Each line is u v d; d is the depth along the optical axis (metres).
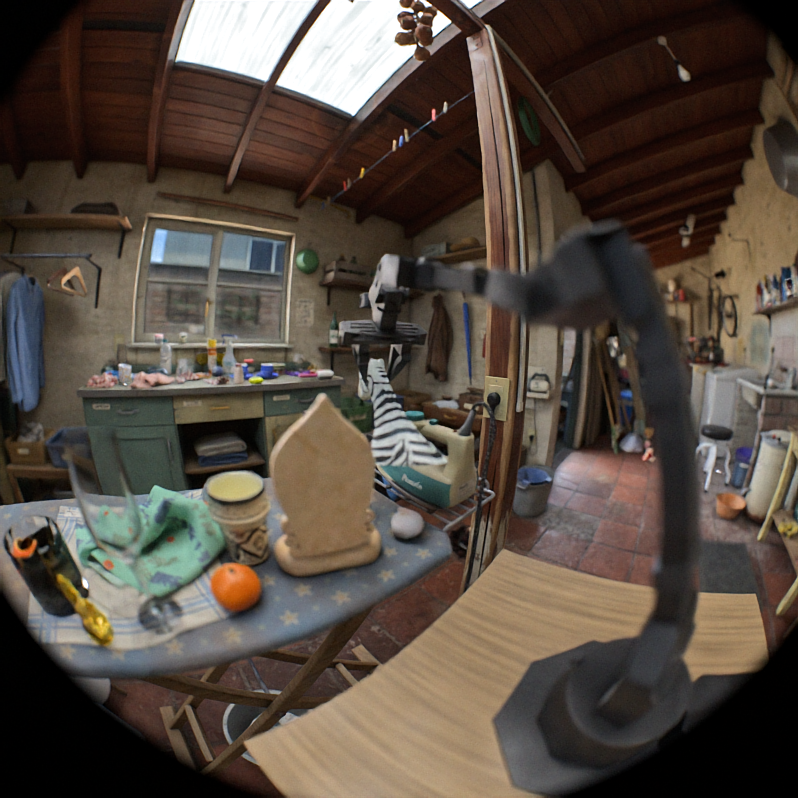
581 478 2.036
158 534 0.231
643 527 1.203
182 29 0.486
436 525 1.578
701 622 0.114
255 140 1.420
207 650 0.118
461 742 0.079
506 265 0.741
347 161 1.843
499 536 0.760
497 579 0.325
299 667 0.527
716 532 0.852
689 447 0.098
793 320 0.921
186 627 0.132
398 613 0.872
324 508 0.275
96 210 0.906
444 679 0.162
